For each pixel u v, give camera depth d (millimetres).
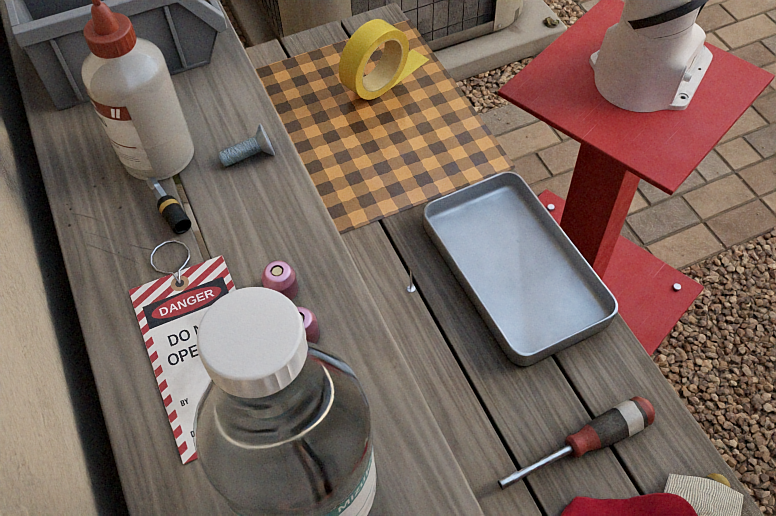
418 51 1173
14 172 534
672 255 1985
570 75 1343
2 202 467
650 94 1266
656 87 1255
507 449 834
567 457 817
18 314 407
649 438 826
